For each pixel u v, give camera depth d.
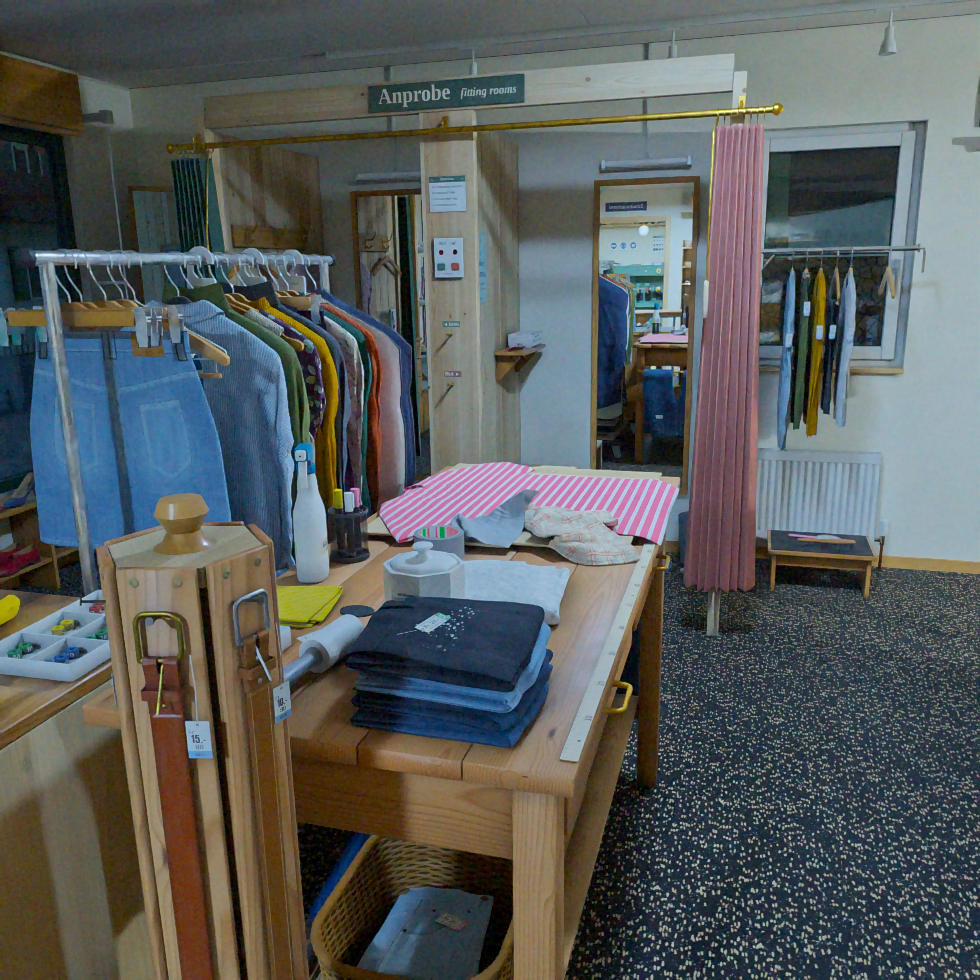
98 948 1.308
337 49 4.061
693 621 3.702
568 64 4.167
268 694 0.866
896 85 3.812
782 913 2.030
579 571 1.657
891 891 2.095
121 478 1.727
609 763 2.182
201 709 0.823
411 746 1.059
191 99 4.748
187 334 1.607
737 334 3.167
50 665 1.242
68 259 1.533
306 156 4.500
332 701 1.173
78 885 1.260
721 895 2.092
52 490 1.774
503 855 1.107
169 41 3.864
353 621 1.318
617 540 1.764
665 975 1.859
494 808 1.093
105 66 4.308
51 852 1.206
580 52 4.139
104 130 4.672
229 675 0.829
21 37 3.754
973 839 2.277
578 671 1.247
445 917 1.542
